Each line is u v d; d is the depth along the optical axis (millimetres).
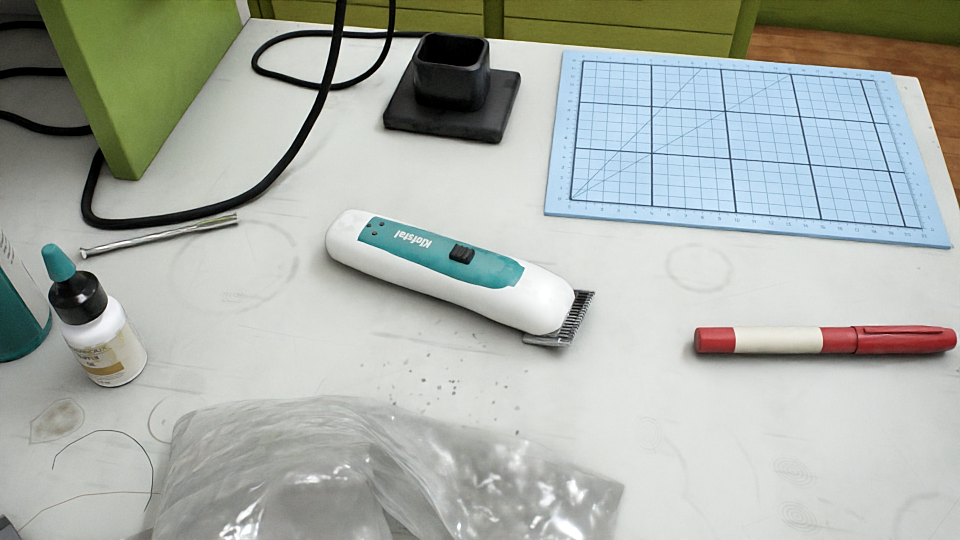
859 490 363
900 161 510
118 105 481
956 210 483
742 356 414
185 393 405
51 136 546
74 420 395
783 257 460
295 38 621
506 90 552
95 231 484
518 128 543
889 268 453
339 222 449
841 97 556
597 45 1889
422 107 541
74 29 430
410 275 430
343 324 433
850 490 363
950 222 476
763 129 533
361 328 431
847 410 391
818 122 537
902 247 463
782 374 406
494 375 409
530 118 550
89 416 397
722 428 386
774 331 406
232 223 483
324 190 505
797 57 2148
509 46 609
